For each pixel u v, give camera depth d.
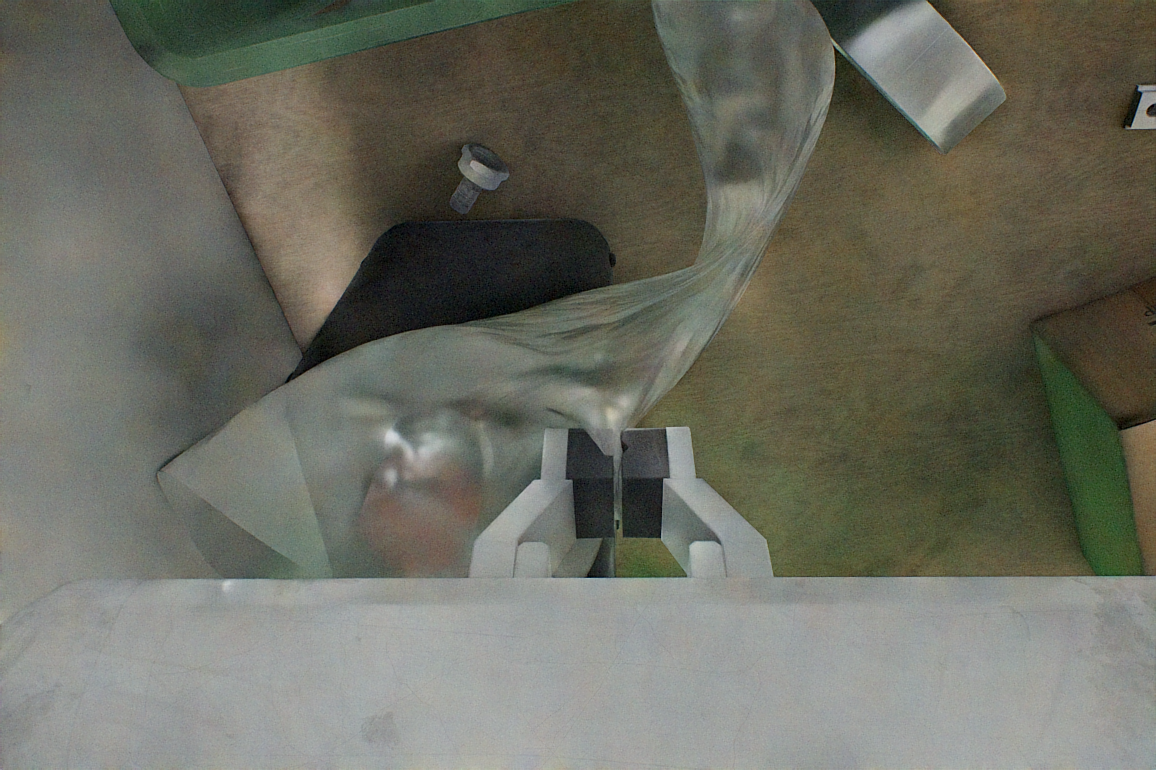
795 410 0.580
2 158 0.340
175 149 0.460
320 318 0.557
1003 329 0.536
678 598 0.125
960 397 0.567
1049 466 0.597
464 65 0.460
